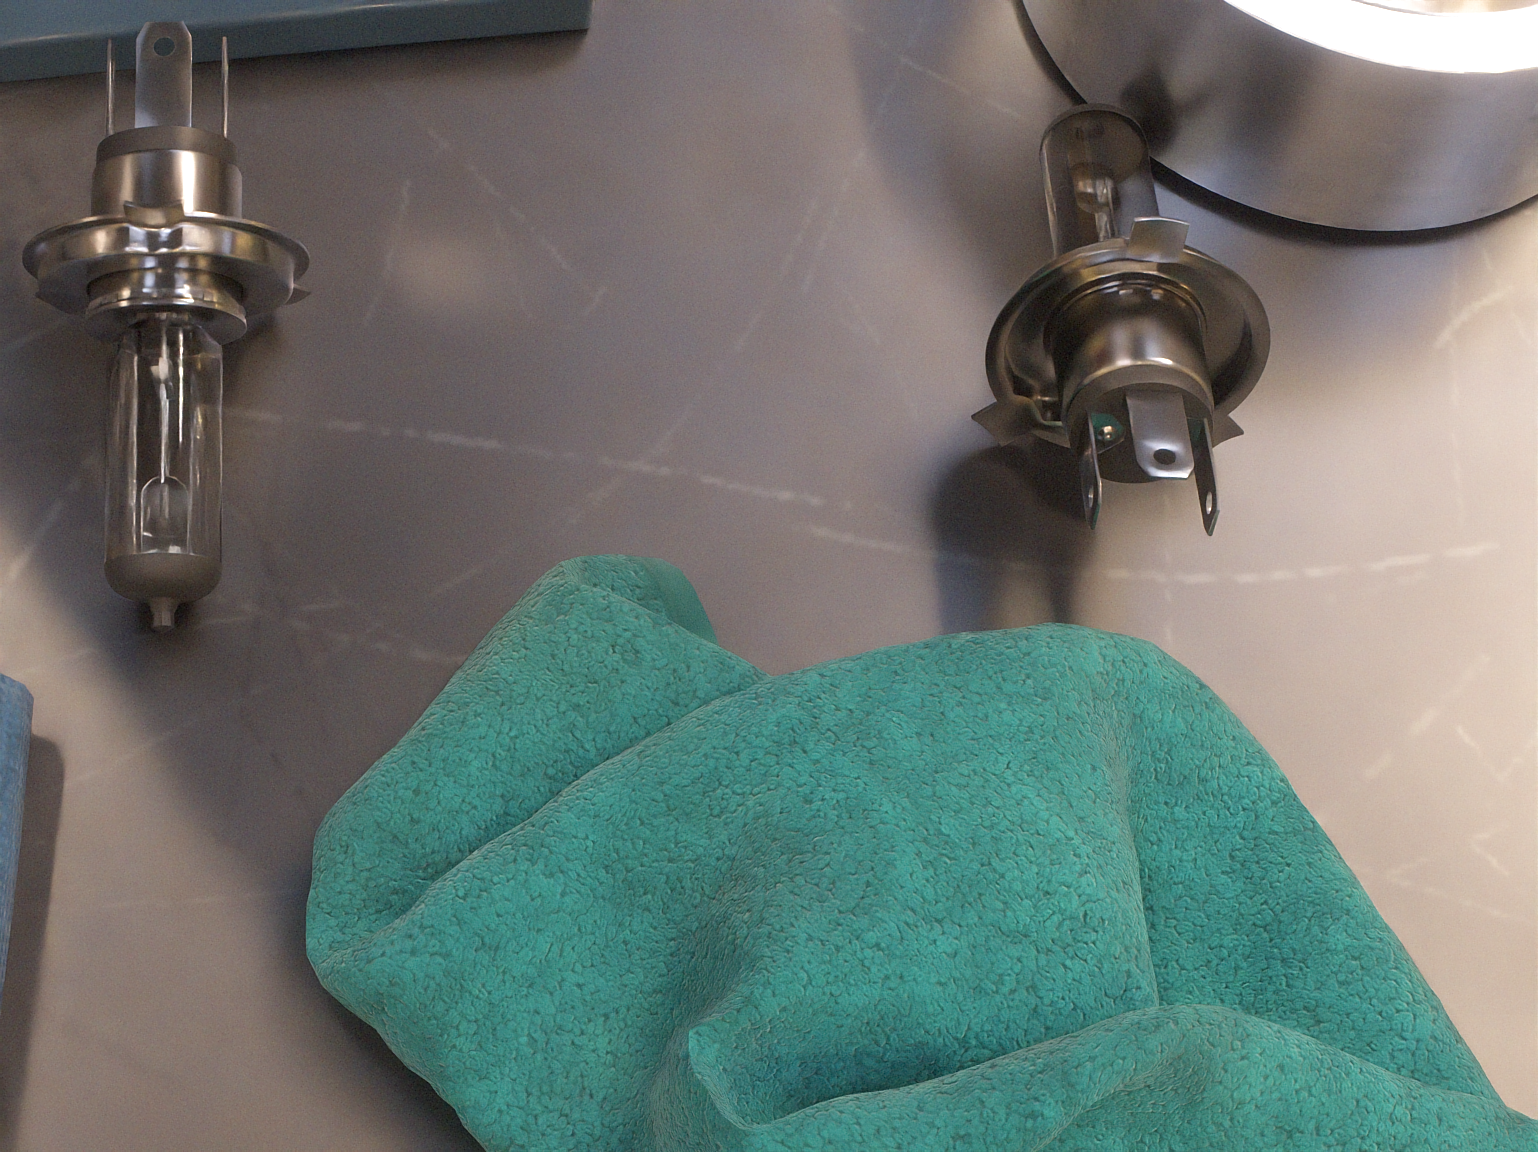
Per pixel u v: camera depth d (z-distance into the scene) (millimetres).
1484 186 462
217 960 425
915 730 405
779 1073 393
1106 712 416
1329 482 457
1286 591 450
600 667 420
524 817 418
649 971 408
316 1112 417
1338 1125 389
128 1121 416
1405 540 453
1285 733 441
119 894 429
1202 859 426
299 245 435
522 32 483
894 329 465
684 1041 387
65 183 473
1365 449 459
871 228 472
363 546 450
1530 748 441
